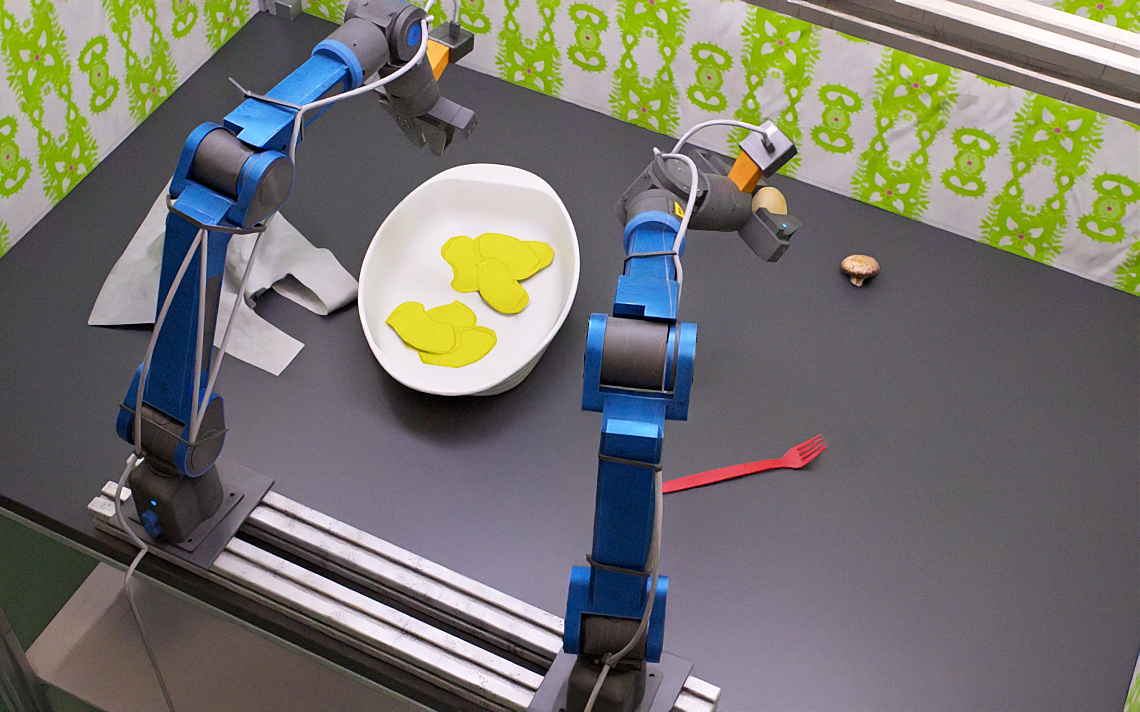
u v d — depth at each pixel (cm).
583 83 213.5
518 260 193.5
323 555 163.0
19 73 184.8
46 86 190.2
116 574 239.6
